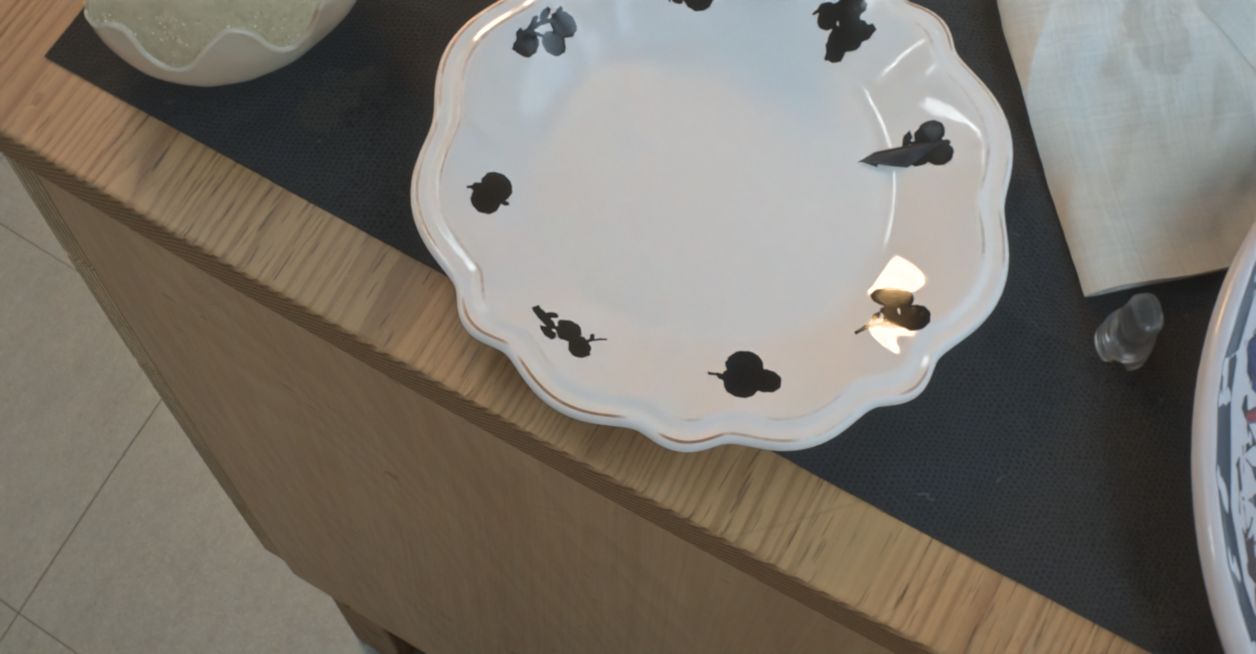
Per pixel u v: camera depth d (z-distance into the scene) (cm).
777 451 47.3
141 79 52.1
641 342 47.5
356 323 48.8
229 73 48.4
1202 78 50.8
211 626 132.3
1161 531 46.5
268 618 132.8
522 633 83.6
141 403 140.4
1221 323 45.7
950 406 48.0
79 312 143.9
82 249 63.4
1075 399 48.2
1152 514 46.7
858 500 46.9
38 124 51.5
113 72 52.3
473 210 48.3
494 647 92.9
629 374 46.3
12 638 131.1
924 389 48.2
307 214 50.3
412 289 49.3
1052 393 48.3
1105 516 46.7
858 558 46.1
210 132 51.4
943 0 54.0
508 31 50.7
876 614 45.5
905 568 46.0
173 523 135.9
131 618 132.3
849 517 46.6
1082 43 51.7
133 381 141.2
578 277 48.6
